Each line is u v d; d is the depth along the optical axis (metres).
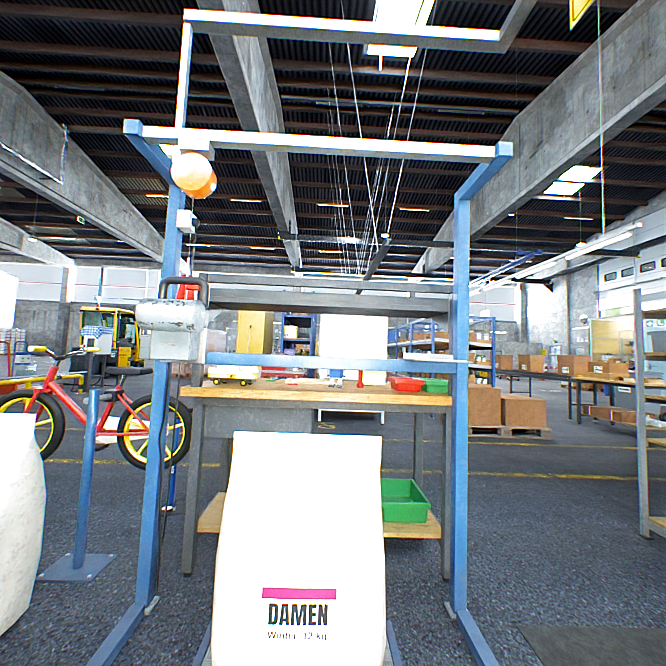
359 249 21.391
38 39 9.077
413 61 9.155
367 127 12.124
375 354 4.705
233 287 24.747
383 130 12.117
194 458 1.450
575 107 8.716
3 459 1.102
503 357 8.068
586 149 8.278
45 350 1.581
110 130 12.564
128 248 22.116
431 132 12.175
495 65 9.226
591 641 1.170
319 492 0.946
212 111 11.776
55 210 18.370
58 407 1.690
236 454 1.010
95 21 8.052
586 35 8.114
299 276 23.504
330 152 1.102
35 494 1.180
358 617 0.857
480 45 1.467
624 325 17.000
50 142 12.149
